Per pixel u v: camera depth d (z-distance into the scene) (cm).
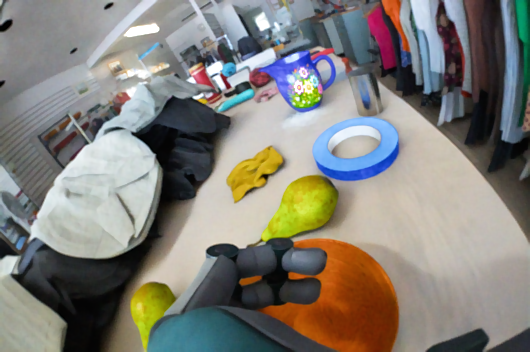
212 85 100.0
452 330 8.5
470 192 15.1
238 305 8.1
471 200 14.6
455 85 92.7
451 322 9.0
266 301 8.9
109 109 364.2
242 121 60.2
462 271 11.1
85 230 25.9
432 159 20.7
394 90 192.3
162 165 45.5
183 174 39.6
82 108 328.3
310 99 42.1
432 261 13.4
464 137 105.7
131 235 27.1
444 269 12.3
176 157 44.2
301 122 43.0
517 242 8.9
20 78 164.9
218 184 39.2
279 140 41.3
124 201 31.5
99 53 330.2
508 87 40.4
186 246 29.6
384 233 17.9
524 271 6.9
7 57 105.5
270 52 156.4
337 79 51.6
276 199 28.9
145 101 39.2
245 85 77.6
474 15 42.4
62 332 12.3
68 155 284.7
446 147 20.6
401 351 9.6
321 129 37.4
